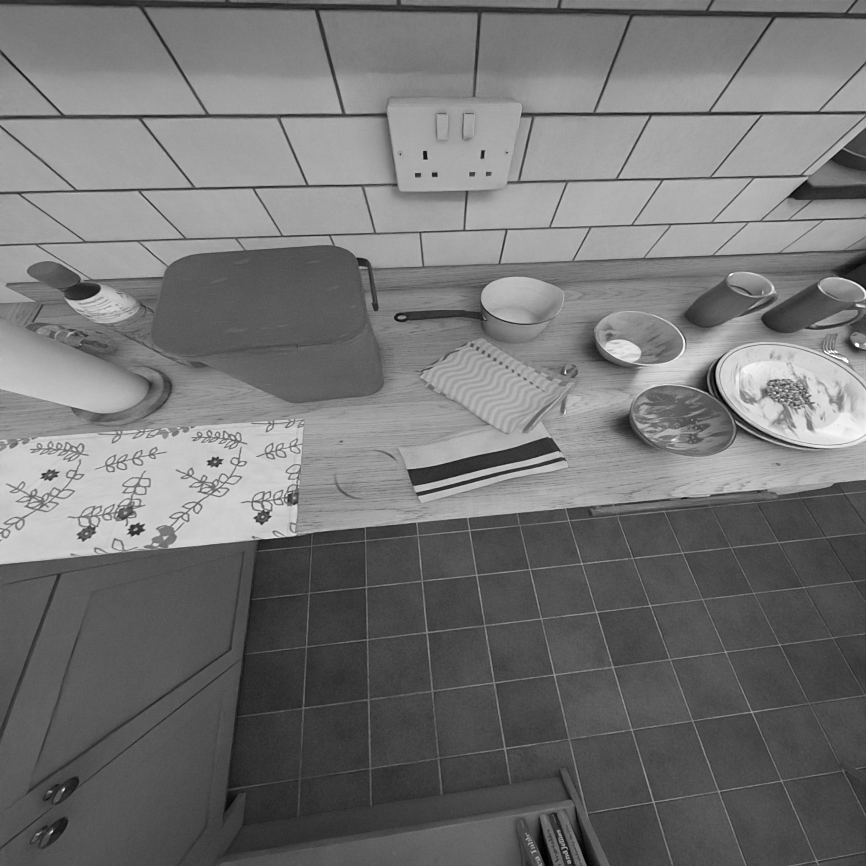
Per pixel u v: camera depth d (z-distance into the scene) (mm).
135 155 338
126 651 631
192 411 458
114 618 618
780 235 539
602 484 427
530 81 307
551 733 965
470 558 1180
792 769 944
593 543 1216
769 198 464
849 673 1055
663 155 388
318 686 999
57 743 509
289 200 402
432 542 1201
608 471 435
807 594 1158
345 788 899
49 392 362
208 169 358
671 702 1007
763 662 1062
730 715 1000
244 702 976
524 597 1127
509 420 449
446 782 910
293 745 936
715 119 354
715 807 904
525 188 415
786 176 435
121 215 402
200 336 278
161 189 379
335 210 421
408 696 994
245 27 257
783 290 612
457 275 559
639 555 1202
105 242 439
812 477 440
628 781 922
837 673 1054
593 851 720
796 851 870
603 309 575
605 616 1108
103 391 401
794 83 327
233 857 767
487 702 994
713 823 889
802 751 963
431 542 1201
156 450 429
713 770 938
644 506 611
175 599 757
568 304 578
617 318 504
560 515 1260
